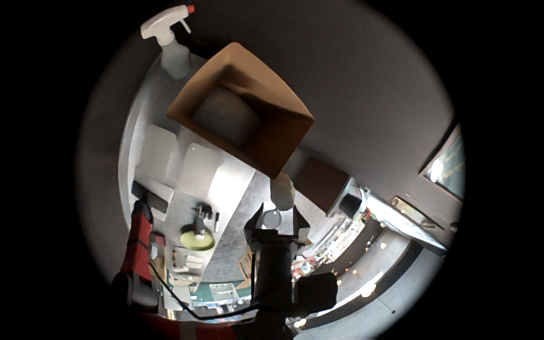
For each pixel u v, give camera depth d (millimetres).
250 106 369
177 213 378
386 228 4899
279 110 284
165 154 285
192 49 205
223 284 2551
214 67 132
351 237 7798
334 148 750
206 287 2021
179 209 378
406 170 235
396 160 267
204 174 389
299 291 90
